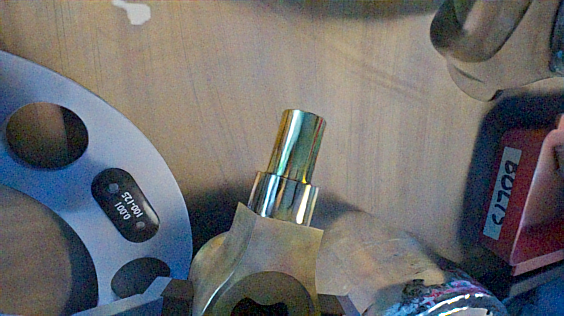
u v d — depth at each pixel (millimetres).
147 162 160
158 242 171
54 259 164
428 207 272
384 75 216
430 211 275
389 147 235
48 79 134
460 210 292
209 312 83
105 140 149
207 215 191
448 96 245
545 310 388
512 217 274
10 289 159
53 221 159
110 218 156
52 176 143
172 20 155
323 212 227
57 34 139
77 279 171
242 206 104
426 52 225
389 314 141
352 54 201
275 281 94
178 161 176
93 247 157
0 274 156
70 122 150
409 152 245
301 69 190
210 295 85
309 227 93
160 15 153
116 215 156
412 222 269
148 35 153
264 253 88
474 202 297
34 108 143
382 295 149
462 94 251
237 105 180
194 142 176
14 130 142
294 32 182
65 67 143
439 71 235
